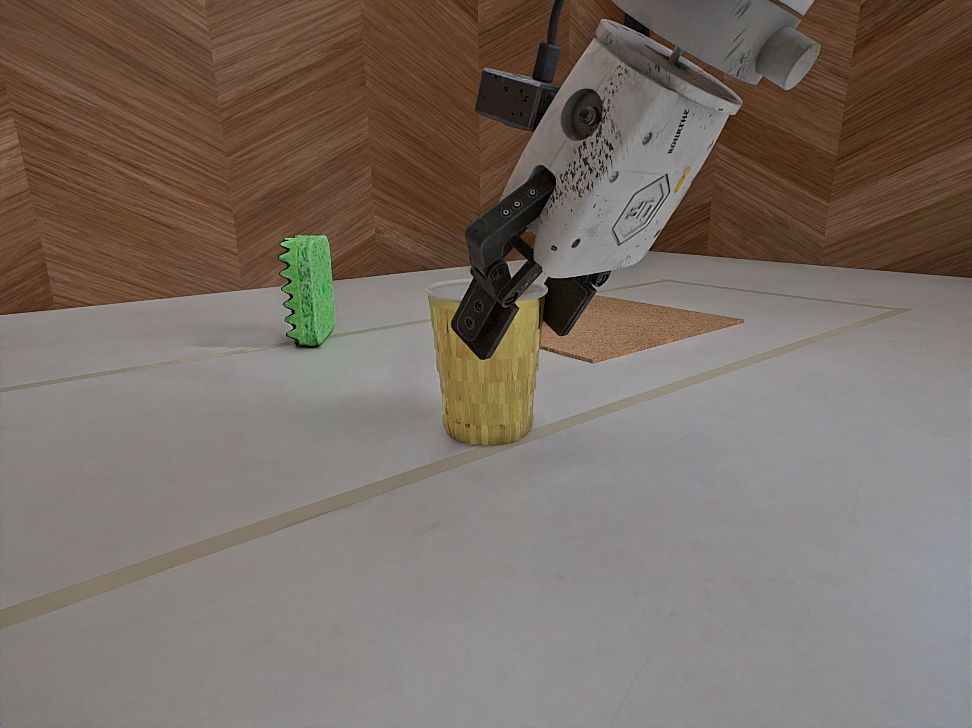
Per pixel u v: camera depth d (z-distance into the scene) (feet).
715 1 0.792
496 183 4.080
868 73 3.520
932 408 1.476
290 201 3.255
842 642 0.738
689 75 0.908
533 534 0.960
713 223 4.380
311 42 3.161
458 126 3.806
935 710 0.648
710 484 1.114
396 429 1.373
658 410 1.473
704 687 0.673
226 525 0.996
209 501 1.072
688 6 0.804
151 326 2.392
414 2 3.464
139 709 0.655
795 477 1.139
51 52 2.544
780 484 1.113
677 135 0.923
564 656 0.715
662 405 1.506
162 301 2.899
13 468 1.209
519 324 1.202
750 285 3.199
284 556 0.911
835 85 3.653
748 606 0.798
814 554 0.907
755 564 0.884
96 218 2.745
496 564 0.886
